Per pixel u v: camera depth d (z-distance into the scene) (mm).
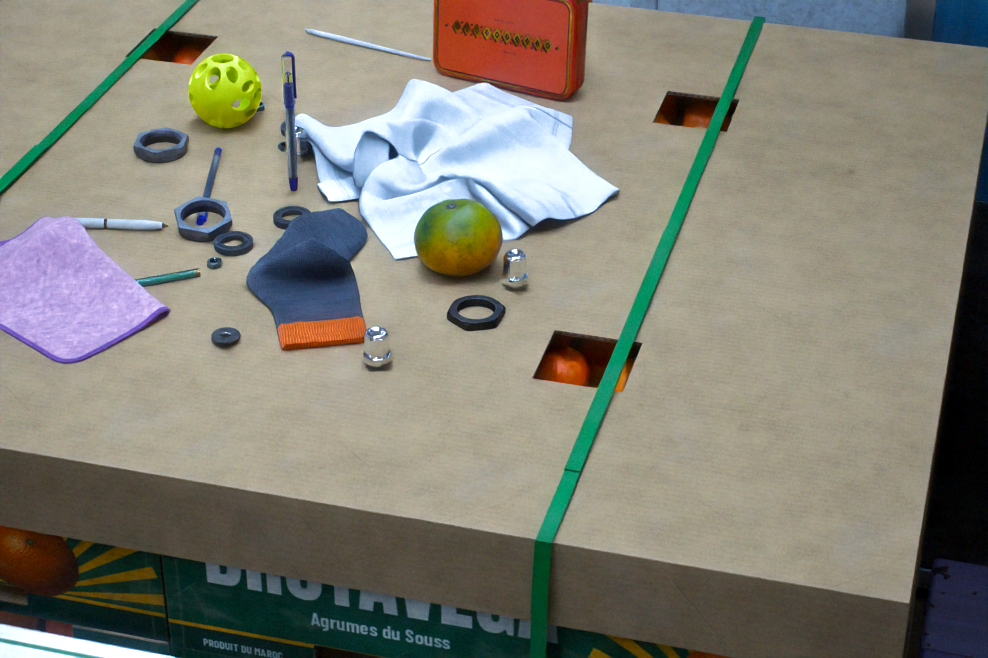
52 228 1877
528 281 1883
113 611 1728
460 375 1749
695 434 1677
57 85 2227
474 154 2064
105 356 1769
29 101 2193
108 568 1704
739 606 1539
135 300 1826
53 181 2039
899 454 1656
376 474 1626
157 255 1917
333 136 2063
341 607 1655
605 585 1562
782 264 1914
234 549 1642
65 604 1739
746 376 1752
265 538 1628
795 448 1662
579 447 1650
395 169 1996
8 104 2186
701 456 1651
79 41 2326
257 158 2086
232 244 1936
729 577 1528
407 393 1724
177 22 2373
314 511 1600
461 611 1625
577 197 2007
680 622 1562
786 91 2232
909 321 1830
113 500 1649
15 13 2391
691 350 1786
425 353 1777
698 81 2251
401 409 1704
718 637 1560
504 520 1577
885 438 1675
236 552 1643
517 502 1597
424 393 1725
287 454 1648
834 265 1913
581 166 2054
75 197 2011
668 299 1858
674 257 1923
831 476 1630
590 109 2189
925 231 1970
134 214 1983
